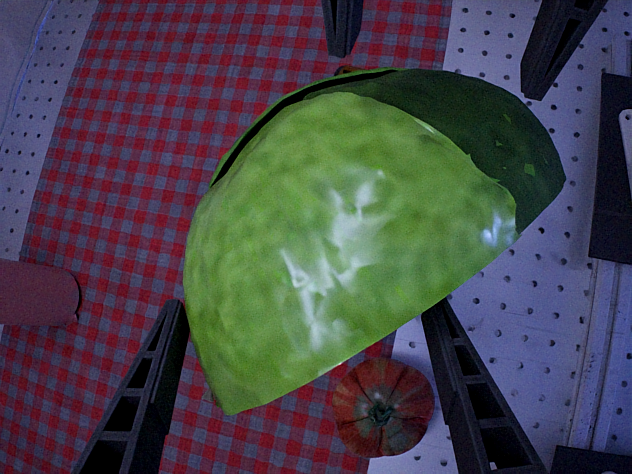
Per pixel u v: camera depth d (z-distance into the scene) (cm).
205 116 53.2
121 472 9.8
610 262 38.7
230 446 46.2
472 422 10.5
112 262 52.6
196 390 48.0
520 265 43.3
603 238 38.7
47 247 55.1
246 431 46.1
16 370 53.3
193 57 55.0
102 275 52.6
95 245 53.5
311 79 51.1
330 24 10.2
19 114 60.4
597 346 37.8
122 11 59.0
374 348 44.9
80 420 50.3
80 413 50.4
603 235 38.7
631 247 38.0
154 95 55.3
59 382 51.7
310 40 52.0
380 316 11.1
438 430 42.4
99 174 55.1
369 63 50.0
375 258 11.1
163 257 51.3
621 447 38.4
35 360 52.9
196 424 47.3
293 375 11.8
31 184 57.4
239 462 45.7
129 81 56.5
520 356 41.9
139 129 54.9
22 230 56.5
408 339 44.5
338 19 10.0
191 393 48.0
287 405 45.7
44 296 46.5
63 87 59.0
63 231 54.9
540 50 9.2
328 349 11.4
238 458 45.8
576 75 45.0
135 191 53.5
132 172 54.1
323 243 11.5
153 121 54.6
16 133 59.6
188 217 51.3
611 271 38.6
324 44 51.5
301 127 12.8
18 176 58.2
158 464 11.7
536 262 43.0
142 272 51.6
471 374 12.2
